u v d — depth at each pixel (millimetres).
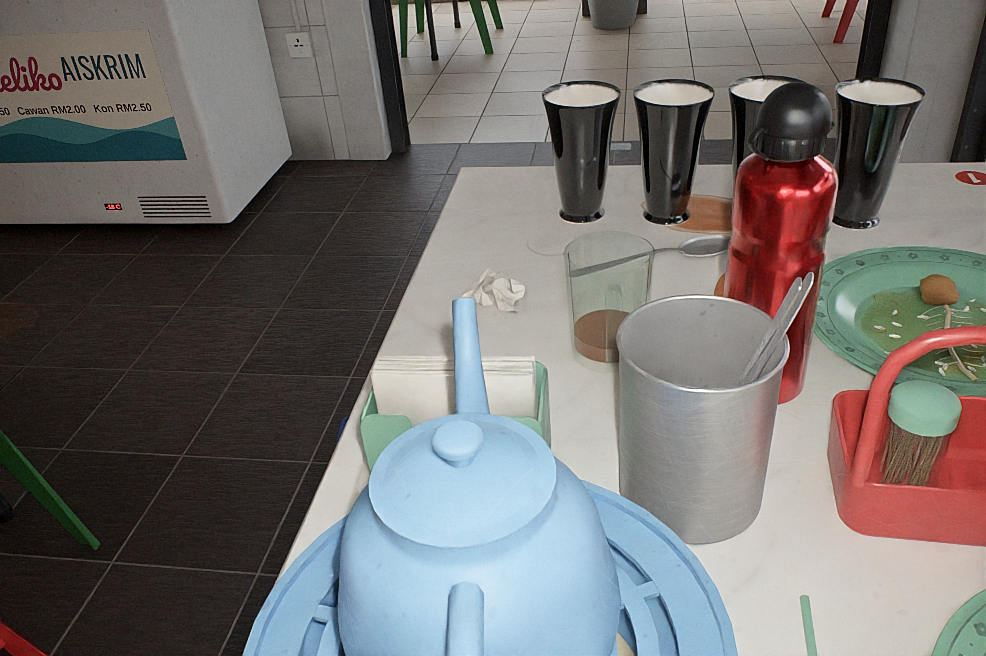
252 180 2829
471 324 459
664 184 924
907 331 748
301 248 2604
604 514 496
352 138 3121
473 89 3779
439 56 4263
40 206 2755
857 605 520
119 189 2671
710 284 846
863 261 823
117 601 1504
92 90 2481
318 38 2930
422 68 4110
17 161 2665
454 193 1076
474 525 330
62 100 2515
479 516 332
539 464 357
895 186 999
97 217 2747
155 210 2697
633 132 3200
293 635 441
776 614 519
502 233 973
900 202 964
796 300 506
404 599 334
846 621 511
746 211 598
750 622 516
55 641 1440
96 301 2425
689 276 862
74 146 2602
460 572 331
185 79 2420
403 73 4064
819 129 558
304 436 1849
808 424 662
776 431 658
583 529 358
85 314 2365
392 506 343
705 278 856
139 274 2542
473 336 457
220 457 1814
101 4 2326
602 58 4025
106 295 2450
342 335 2175
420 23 4662
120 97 2481
